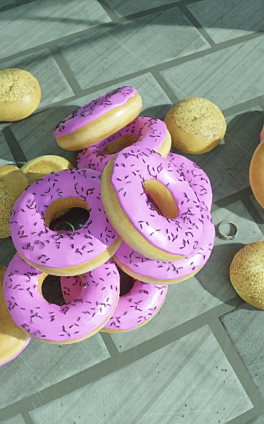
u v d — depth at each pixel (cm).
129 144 55.3
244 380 46.6
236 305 50.2
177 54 66.3
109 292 43.2
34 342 47.9
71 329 41.7
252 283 47.9
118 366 47.2
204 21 69.8
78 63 65.3
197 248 45.0
